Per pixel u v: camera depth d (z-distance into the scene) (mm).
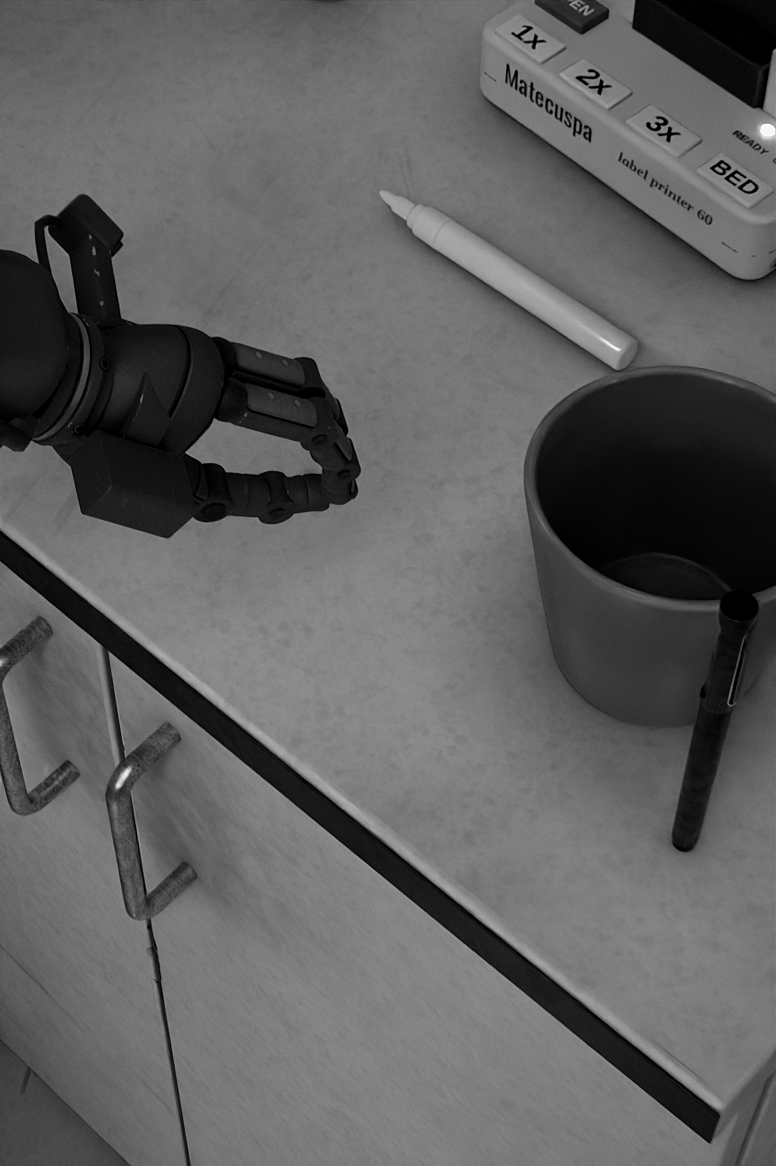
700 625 719
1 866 1275
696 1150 789
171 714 919
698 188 906
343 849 867
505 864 766
